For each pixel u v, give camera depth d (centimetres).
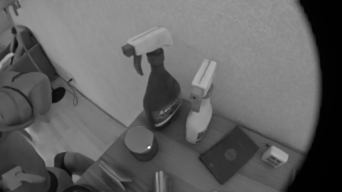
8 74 22.3
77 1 50.2
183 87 47.0
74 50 88.9
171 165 34.7
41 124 153.6
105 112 146.1
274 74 23.6
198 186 29.5
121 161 37.6
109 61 67.4
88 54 78.0
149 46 25.2
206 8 25.5
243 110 36.0
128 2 36.7
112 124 140.3
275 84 24.6
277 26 17.7
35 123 156.1
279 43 19.3
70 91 182.8
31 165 27.9
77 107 162.3
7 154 20.9
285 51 19.1
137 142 33.0
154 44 25.8
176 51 38.9
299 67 18.1
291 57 18.7
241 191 25.3
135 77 62.2
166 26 35.2
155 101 33.5
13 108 15.3
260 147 31.3
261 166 27.7
